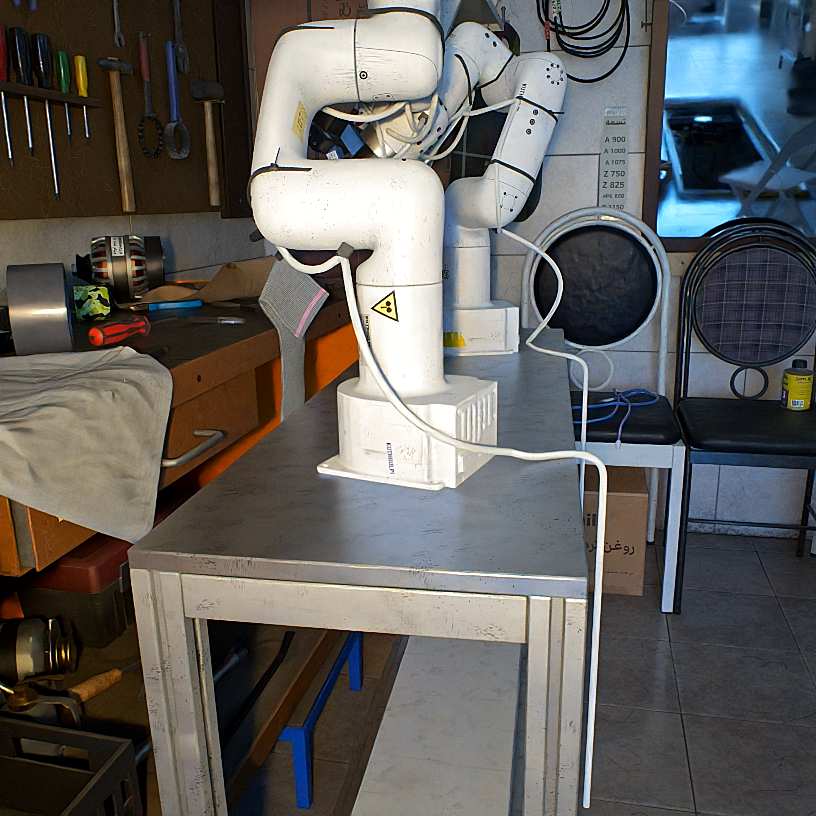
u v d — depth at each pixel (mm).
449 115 1207
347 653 1588
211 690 637
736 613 1985
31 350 874
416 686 1298
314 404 990
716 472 2413
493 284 2428
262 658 1353
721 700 1638
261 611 571
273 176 677
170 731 617
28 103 1420
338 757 1498
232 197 2283
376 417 696
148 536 600
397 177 669
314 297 1152
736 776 1416
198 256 2143
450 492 679
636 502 2024
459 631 547
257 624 1465
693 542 2404
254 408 1088
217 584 572
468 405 697
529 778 565
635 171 2249
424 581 539
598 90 2217
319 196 669
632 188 2263
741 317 2120
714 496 2433
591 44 2191
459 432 685
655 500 2348
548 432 848
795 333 2102
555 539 579
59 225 1577
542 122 1156
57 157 1507
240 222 2388
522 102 1146
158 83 1842
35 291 855
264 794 1403
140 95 1772
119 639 1420
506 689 1285
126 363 823
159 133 1830
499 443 813
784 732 1530
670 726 1562
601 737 1536
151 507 781
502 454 731
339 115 870
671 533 1935
